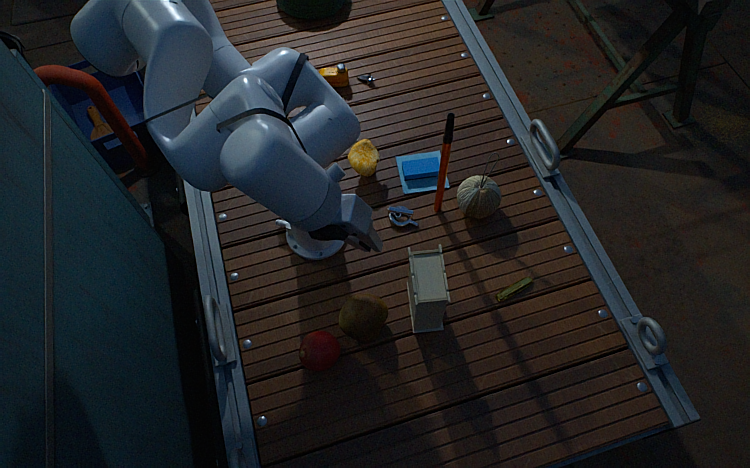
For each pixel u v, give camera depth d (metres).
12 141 0.829
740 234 1.762
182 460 1.178
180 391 1.295
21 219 0.792
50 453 0.702
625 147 1.939
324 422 0.914
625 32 2.223
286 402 0.931
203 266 1.057
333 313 1.008
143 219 1.382
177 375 1.306
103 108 1.616
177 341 1.381
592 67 2.131
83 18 0.659
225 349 0.955
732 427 1.474
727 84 2.078
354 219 0.628
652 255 1.730
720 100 2.039
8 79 0.872
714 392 1.520
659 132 1.970
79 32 0.659
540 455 0.884
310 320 1.002
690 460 1.435
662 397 0.925
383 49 1.341
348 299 0.962
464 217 1.104
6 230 0.744
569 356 0.962
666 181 1.866
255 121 0.532
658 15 2.270
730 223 1.782
